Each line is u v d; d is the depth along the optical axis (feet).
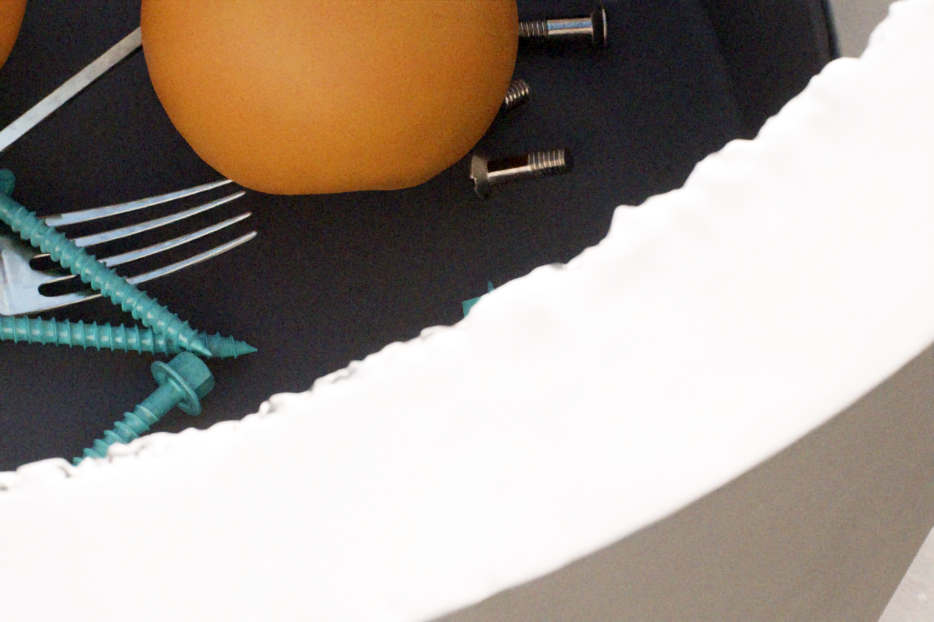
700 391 0.836
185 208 1.686
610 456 0.820
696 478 0.819
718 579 0.906
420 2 1.523
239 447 0.809
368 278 1.673
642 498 0.814
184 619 0.778
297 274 1.669
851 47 1.580
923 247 0.873
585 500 0.812
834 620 1.133
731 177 0.878
